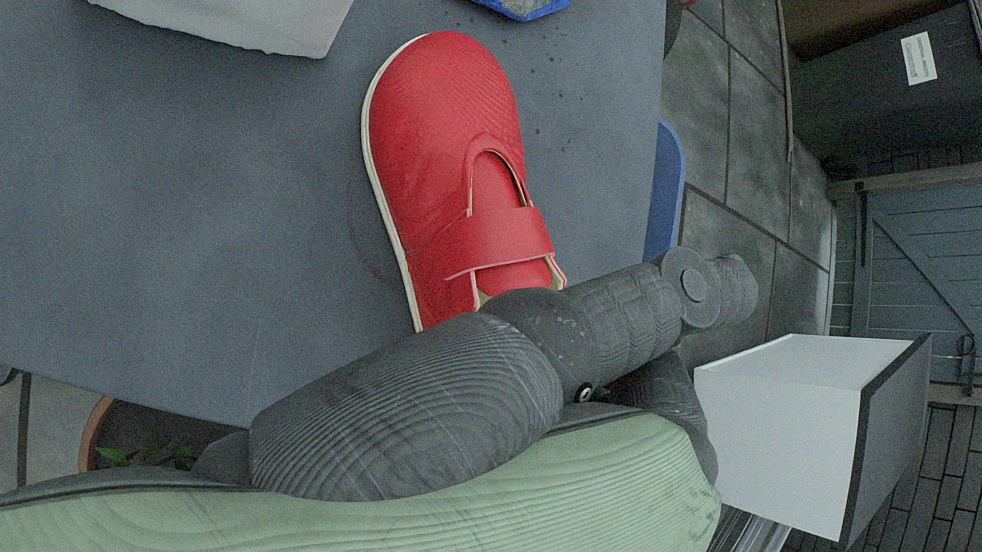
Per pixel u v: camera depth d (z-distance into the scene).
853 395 0.896
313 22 0.178
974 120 1.219
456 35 0.226
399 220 0.222
